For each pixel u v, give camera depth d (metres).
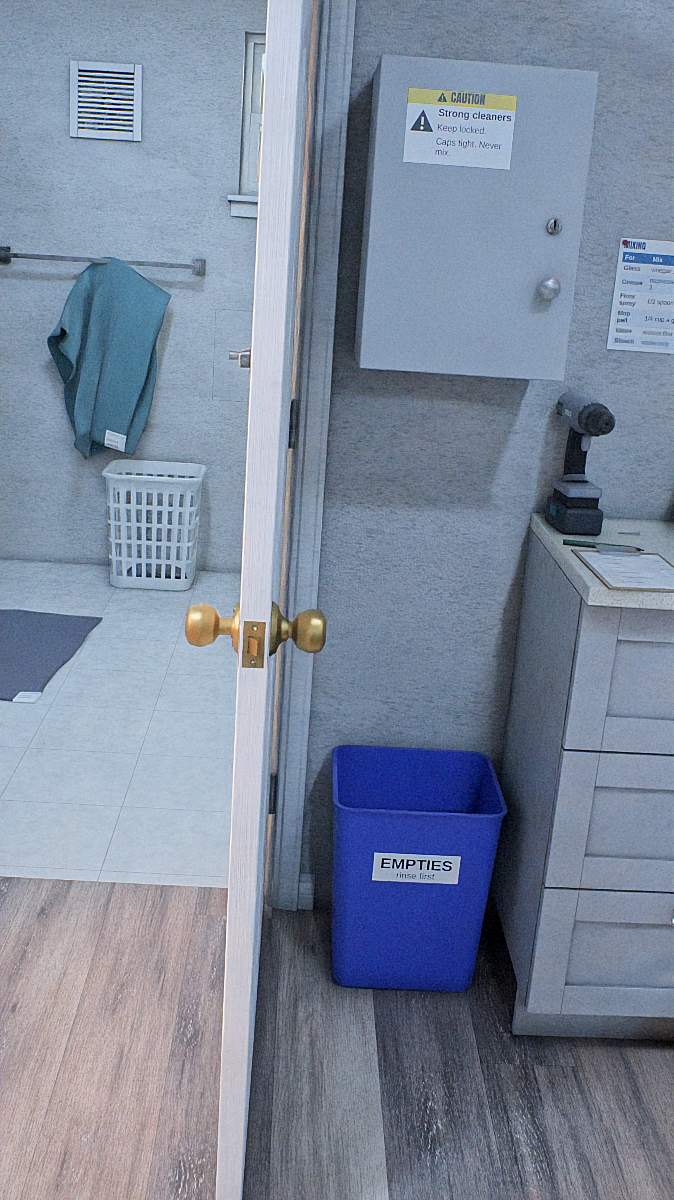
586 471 2.221
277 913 2.466
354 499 2.228
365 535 2.250
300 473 2.199
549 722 1.989
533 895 2.032
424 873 2.144
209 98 4.323
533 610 2.174
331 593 2.285
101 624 4.150
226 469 4.753
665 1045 2.129
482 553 2.266
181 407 4.672
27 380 4.627
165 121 4.344
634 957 2.014
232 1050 1.504
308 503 2.212
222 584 4.713
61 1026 2.069
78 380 4.613
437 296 1.868
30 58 4.266
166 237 4.472
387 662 2.331
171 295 4.483
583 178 1.817
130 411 4.524
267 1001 2.179
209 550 4.855
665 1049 2.118
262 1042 2.067
